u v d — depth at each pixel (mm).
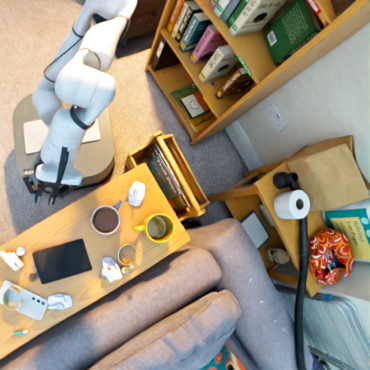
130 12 480
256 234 1344
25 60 1265
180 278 699
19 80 1243
